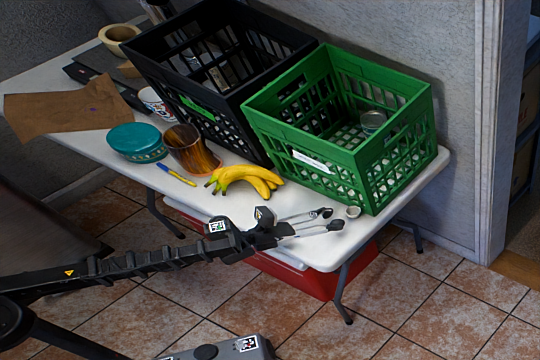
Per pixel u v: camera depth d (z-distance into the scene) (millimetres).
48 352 2094
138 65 1490
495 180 1734
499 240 2186
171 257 1198
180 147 1574
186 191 1565
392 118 1335
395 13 1366
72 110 1721
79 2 2127
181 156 1513
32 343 2115
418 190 1605
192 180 1587
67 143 1656
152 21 1736
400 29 1399
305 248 1460
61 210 2442
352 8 1434
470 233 2115
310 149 1362
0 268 2038
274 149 1478
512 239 2364
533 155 2291
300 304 2192
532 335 2108
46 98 1743
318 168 1429
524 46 1369
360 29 1480
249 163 1625
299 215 1456
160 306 2192
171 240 2365
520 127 1972
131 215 2437
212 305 2193
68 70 1757
